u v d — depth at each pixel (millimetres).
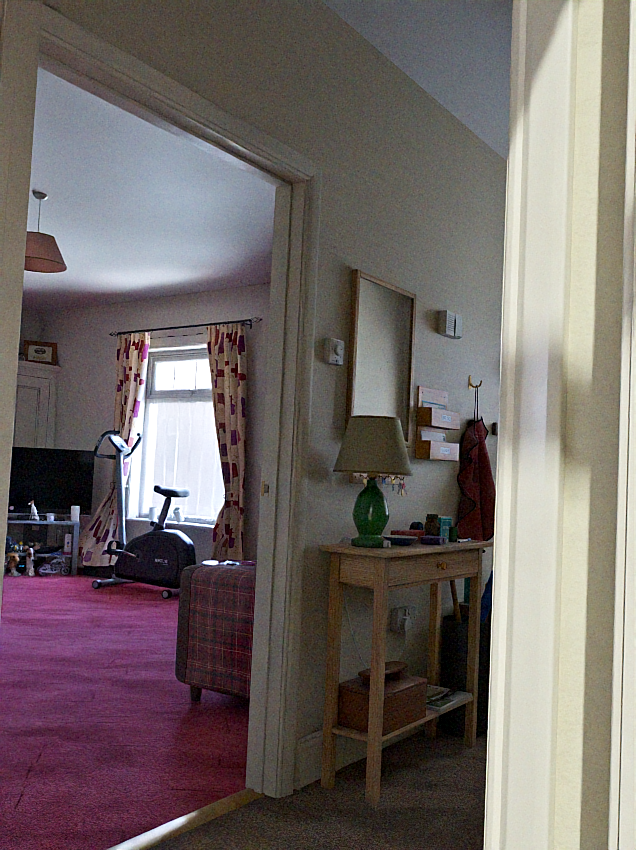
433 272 3422
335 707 2686
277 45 2561
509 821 792
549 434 794
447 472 3537
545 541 789
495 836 805
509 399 830
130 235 5656
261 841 2262
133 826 2319
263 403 6802
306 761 2672
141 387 7533
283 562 2618
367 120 2994
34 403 8245
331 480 2816
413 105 3275
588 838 764
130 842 2211
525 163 836
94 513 7974
